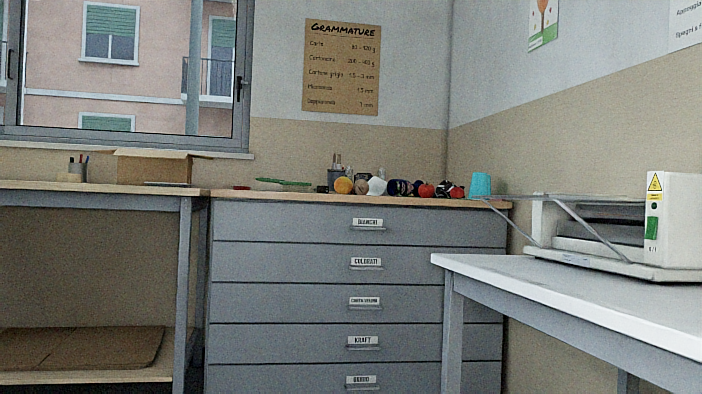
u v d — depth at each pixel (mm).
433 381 2171
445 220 2179
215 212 2016
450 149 2994
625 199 990
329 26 2926
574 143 1833
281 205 2060
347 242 2106
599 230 1171
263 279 2048
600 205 1237
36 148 2665
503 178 2343
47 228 2675
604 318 703
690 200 948
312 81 2909
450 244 2183
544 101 2036
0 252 2637
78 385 2417
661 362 654
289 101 2891
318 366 2086
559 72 1945
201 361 2745
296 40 2897
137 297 2752
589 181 1742
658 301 776
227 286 2024
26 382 1903
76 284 2699
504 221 2225
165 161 2448
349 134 2949
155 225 2767
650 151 1479
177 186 2104
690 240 948
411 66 3013
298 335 2072
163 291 2774
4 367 1965
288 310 2065
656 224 954
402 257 2147
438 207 2194
